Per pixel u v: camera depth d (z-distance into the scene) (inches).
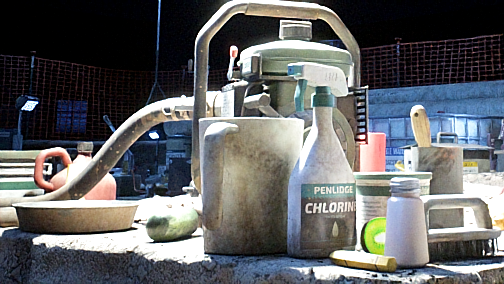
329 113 46.76
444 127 245.84
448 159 52.90
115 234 58.93
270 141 46.63
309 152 45.65
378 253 44.03
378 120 264.67
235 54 59.39
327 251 44.51
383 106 370.10
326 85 47.02
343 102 61.07
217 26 61.77
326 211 44.85
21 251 59.00
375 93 398.48
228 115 58.74
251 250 45.59
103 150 69.77
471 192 120.53
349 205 45.99
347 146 58.36
